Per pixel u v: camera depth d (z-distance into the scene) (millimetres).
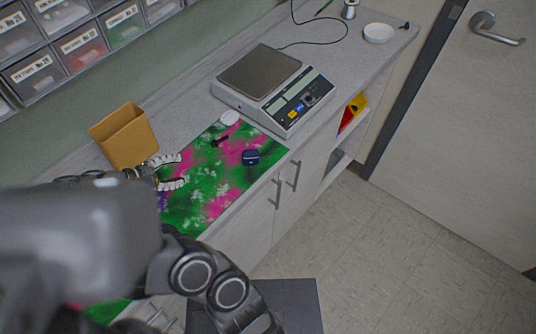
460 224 1546
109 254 129
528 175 1165
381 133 1516
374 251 1608
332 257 1611
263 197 998
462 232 1571
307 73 929
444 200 1517
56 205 128
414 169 1521
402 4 1093
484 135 1181
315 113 930
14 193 151
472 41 1011
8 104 544
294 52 1086
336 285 1537
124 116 825
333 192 1808
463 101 1153
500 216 1361
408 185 1617
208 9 924
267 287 807
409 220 1679
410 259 1571
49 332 140
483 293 1461
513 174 1202
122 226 132
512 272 1497
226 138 899
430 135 1339
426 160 1438
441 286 1493
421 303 1462
